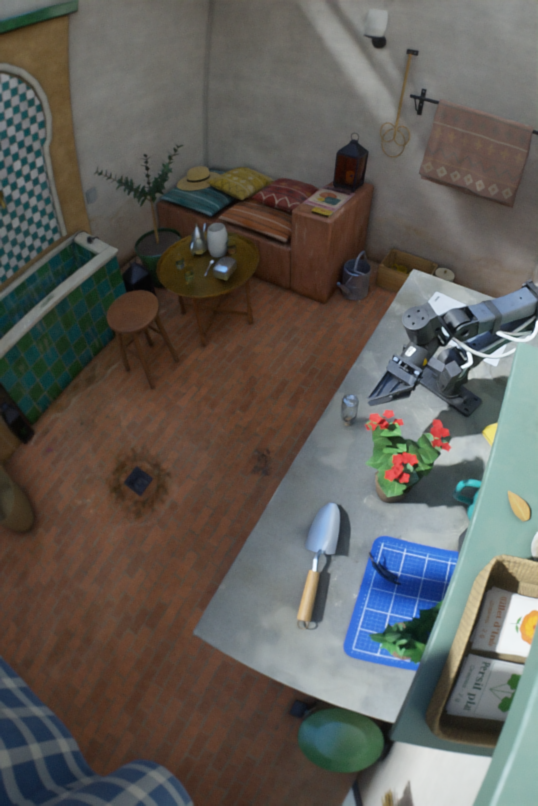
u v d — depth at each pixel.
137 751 0.504
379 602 0.680
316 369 2.219
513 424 0.626
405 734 0.254
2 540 0.904
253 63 2.376
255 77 2.439
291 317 2.474
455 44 1.989
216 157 2.941
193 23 2.095
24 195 1.390
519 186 2.383
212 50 2.376
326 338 2.404
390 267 2.992
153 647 0.916
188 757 0.576
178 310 2.312
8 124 1.105
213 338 2.217
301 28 2.148
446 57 2.051
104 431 1.582
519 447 0.594
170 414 1.783
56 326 1.530
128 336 2.062
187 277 1.899
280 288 2.649
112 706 0.618
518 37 1.858
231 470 1.662
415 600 0.696
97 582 1.025
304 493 0.845
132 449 1.572
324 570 0.716
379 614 0.659
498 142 2.098
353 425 1.013
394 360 0.886
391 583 0.719
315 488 0.861
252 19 2.169
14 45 0.910
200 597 1.170
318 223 2.259
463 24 1.902
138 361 1.957
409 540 0.807
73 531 1.144
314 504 0.830
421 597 0.703
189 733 0.669
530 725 0.111
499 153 2.137
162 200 2.642
